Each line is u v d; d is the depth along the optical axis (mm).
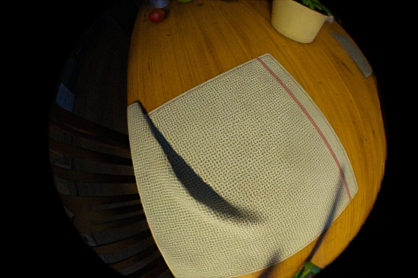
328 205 262
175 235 262
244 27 397
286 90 333
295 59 361
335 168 282
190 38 388
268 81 339
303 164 289
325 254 223
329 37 402
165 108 330
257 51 368
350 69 359
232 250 251
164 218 271
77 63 1500
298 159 293
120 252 861
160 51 380
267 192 279
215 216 247
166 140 311
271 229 259
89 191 1008
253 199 277
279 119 315
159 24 422
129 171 1053
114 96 1230
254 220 258
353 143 296
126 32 492
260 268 234
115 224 261
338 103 325
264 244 251
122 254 856
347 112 318
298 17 283
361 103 325
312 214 261
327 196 268
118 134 381
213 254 249
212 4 446
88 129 270
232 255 248
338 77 347
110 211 267
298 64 356
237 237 258
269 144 303
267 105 324
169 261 241
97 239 873
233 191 283
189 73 354
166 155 285
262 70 348
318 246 237
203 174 292
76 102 1263
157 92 344
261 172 290
